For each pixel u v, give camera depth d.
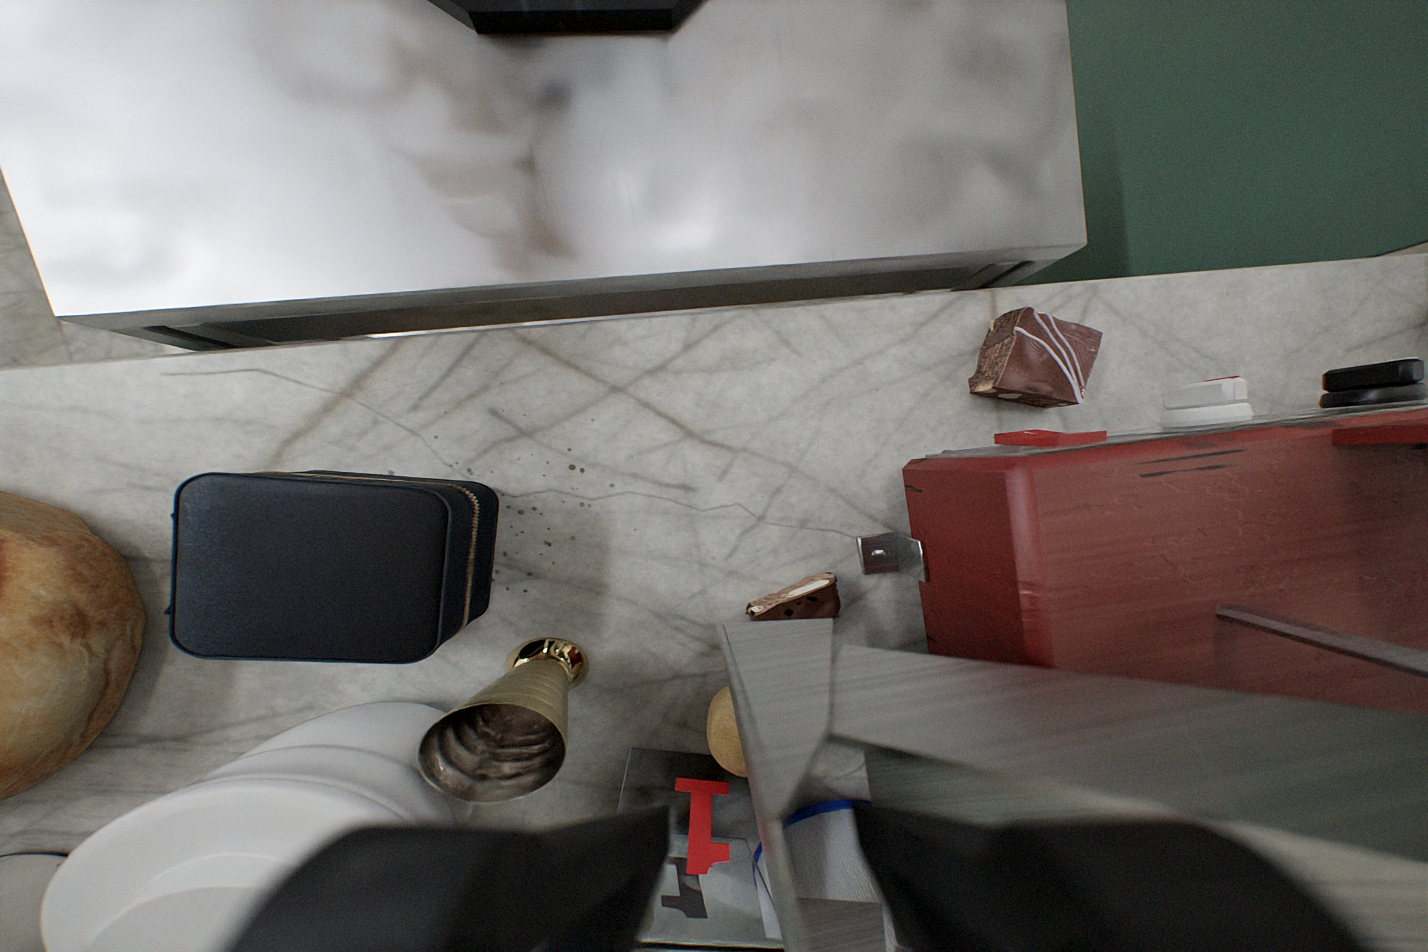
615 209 0.196
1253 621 0.153
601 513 0.229
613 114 0.192
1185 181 0.579
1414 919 0.091
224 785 0.139
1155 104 0.594
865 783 0.262
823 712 0.103
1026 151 0.213
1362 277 0.264
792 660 0.130
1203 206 0.567
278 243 0.183
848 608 0.249
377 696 0.226
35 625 0.175
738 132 0.198
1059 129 0.214
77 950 0.136
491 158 0.189
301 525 0.167
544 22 0.182
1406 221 0.422
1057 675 0.111
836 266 0.213
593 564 0.231
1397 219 0.426
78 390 0.198
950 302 0.238
